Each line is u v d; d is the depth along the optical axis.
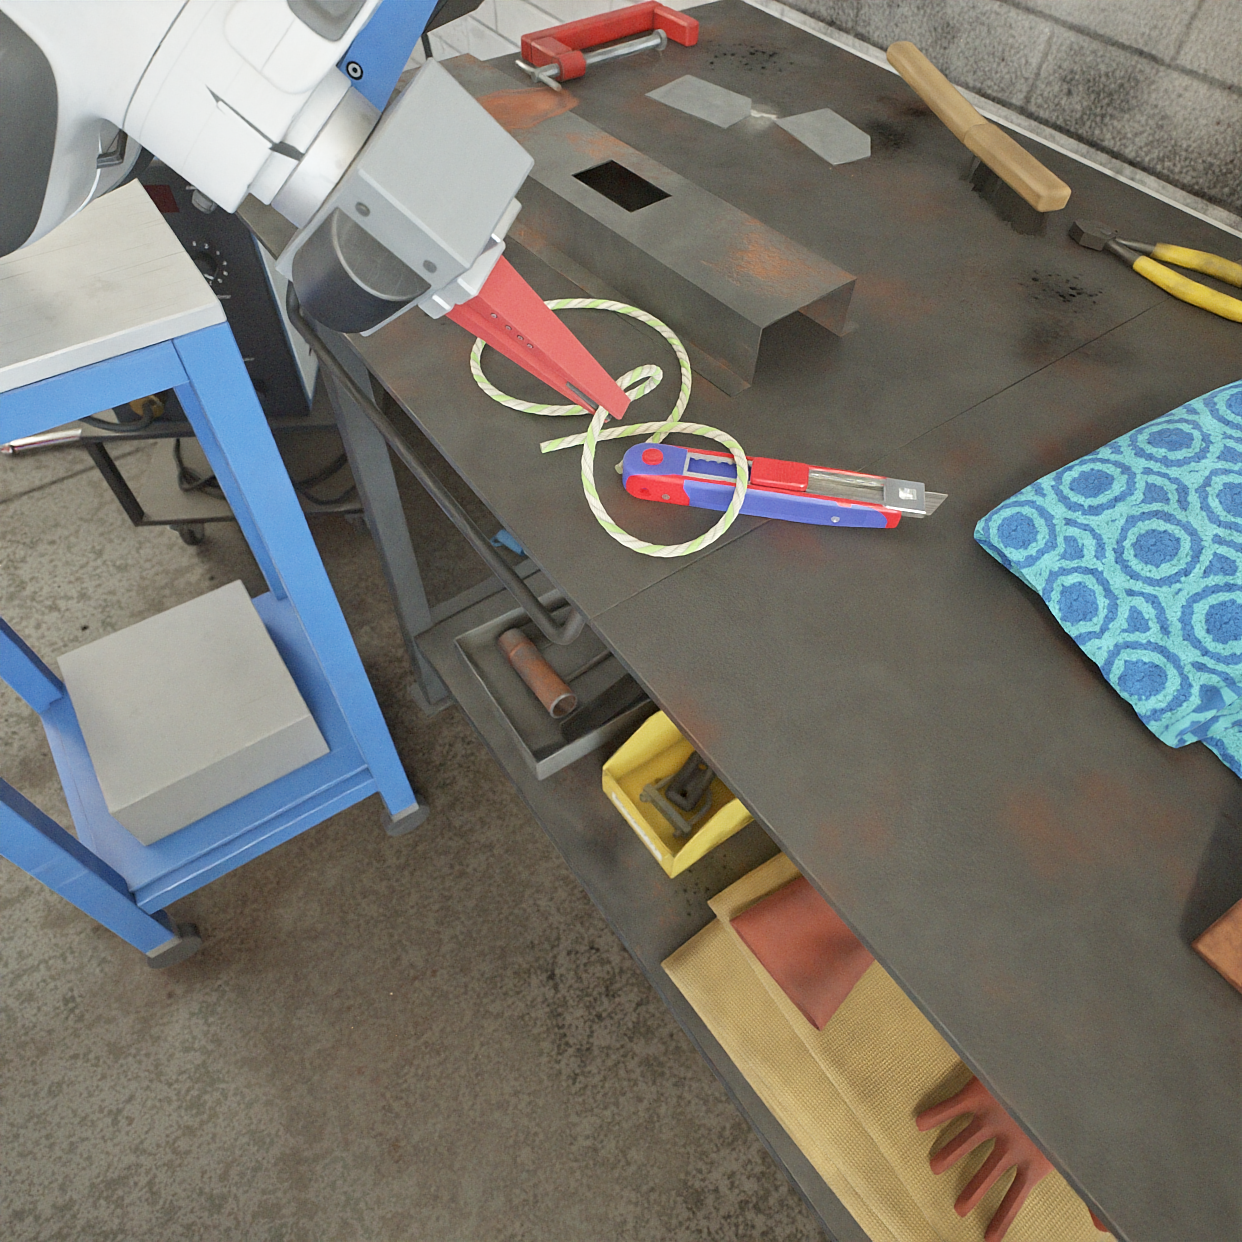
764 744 0.408
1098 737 0.414
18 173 0.326
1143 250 0.668
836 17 0.936
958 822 0.386
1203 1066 0.328
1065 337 0.608
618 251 0.605
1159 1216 0.299
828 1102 0.917
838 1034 0.957
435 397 0.557
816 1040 0.950
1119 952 0.353
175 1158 1.064
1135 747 0.411
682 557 0.478
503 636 1.247
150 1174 1.054
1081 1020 0.337
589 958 1.216
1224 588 0.415
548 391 0.562
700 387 0.568
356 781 1.146
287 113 0.328
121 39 0.307
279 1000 1.176
